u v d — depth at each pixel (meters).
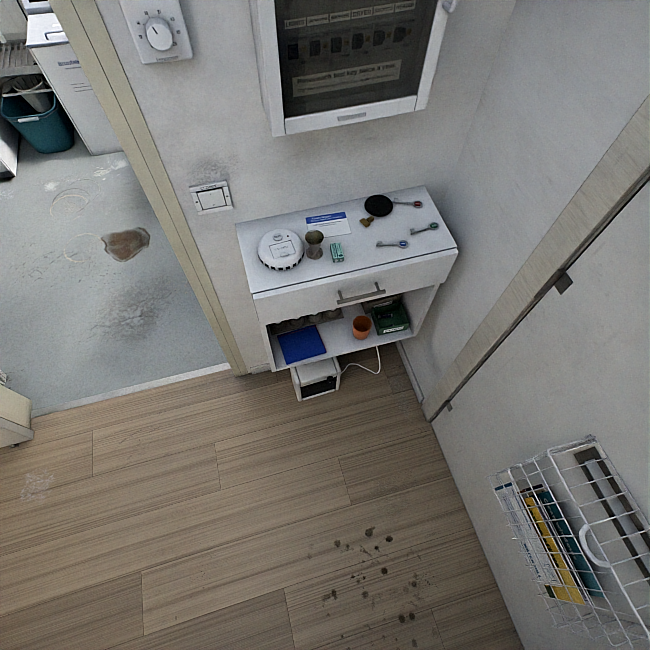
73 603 1.477
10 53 2.332
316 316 1.440
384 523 1.589
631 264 0.669
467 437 1.434
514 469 1.147
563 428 0.926
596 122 0.673
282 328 1.438
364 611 1.460
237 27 0.691
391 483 1.657
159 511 1.611
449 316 1.344
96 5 0.619
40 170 2.499
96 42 0.656
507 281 0.995
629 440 0.758
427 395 1.724
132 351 1.935
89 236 2.262
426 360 1.639
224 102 0.789
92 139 2.473
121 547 1.555
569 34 0.687
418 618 1.451
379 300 1.425
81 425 1.771
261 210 1.047
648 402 0.701
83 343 1.955
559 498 1.005
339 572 1.514
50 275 2.139
